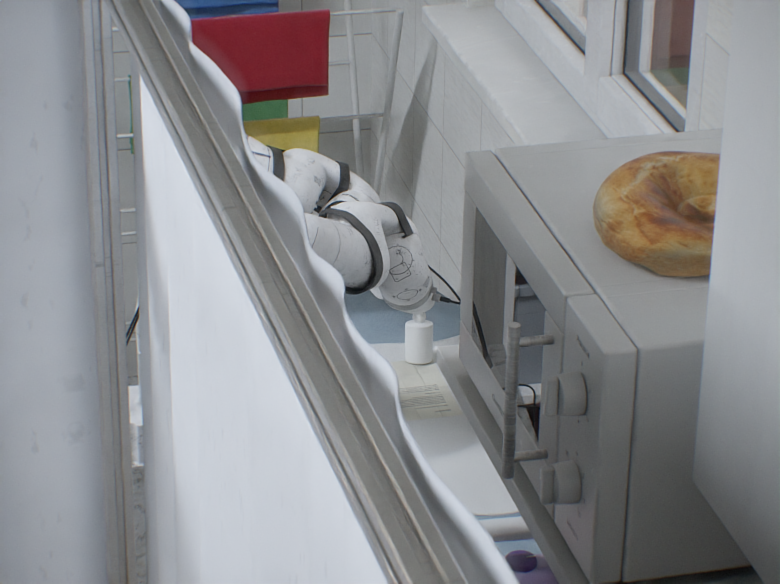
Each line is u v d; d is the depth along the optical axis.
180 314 2.121
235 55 3.721
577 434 2.042
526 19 3.496
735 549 2.071
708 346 1.867
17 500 2.525
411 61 4.055
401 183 4.224
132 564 2.536
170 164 2.066
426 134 4.000
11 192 2.355
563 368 2.064
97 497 2.532
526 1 3.539
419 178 4.083
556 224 2.166
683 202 2.169
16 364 2.448
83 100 2.295
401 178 4.220
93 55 2.255
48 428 2.482
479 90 3.372
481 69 3.410
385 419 1.416
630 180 2.144
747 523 1.821
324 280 1.526
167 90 1.793
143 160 2.216
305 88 3.799
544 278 2.094
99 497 2.534
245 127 3.876
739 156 1.760
